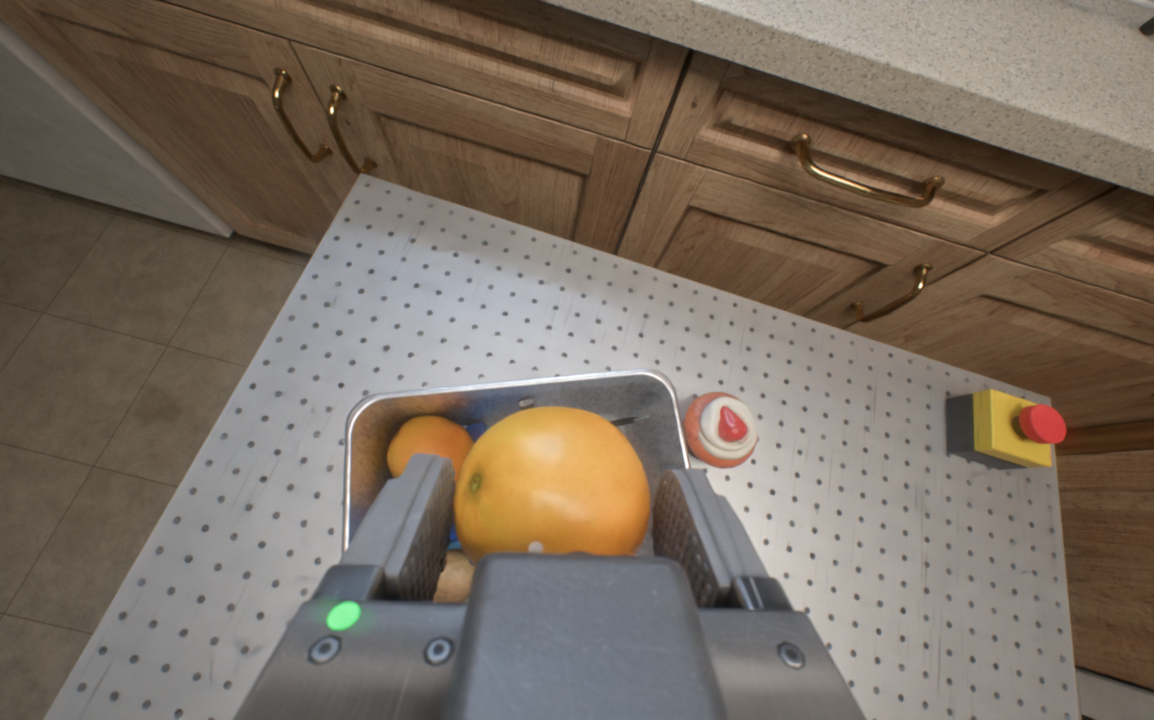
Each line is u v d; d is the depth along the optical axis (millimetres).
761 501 450
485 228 503
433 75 508
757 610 83
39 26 586
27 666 858
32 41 616
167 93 652
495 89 505
